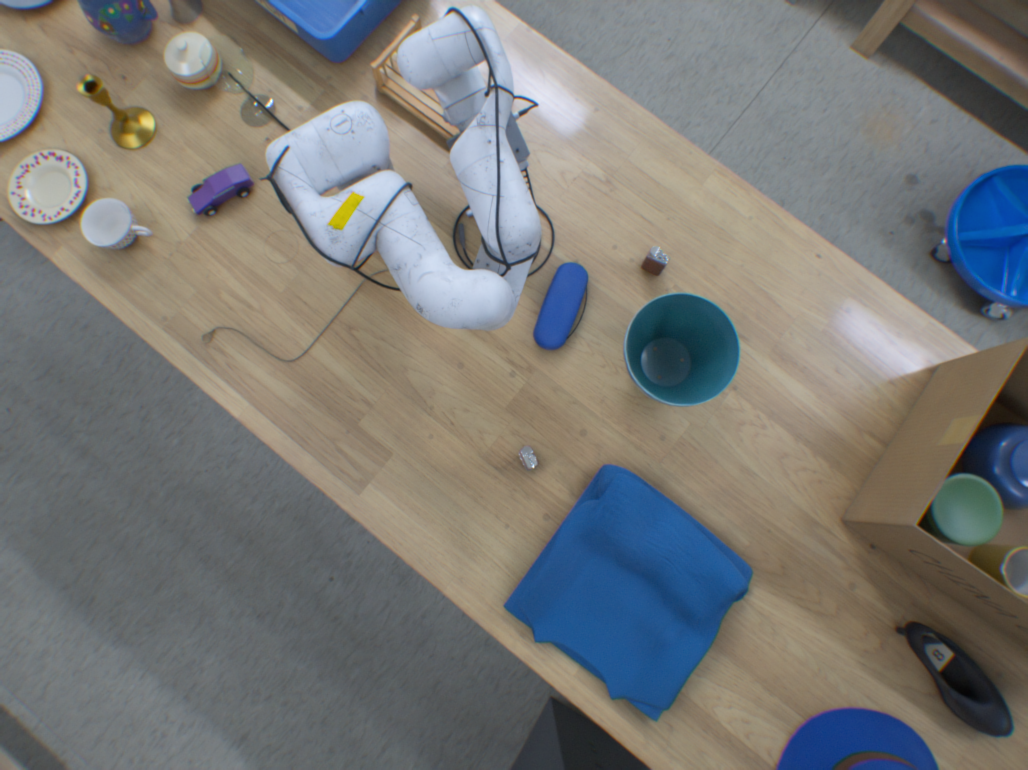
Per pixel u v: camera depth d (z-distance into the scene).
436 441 1.214
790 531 1.184
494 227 0.967
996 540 1.173
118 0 1.236
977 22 2.001
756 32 2.272
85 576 2.023
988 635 1.154
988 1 2.000
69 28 1.347
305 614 2.000
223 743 1.948
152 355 2.124
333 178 0.996
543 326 1.203
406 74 0.982
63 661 1.986
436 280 0.959
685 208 1.276
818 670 1.148
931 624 1.158
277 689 1.969
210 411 2.095
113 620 2.003
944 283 2.133
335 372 1.235
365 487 1.203
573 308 1.212
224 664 1.981
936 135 2.210
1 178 1.299
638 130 1.301
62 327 2.140
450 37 0.957
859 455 1.203
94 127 1.313
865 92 2.235
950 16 2.005
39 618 2.006
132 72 1.330
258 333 1.248
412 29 1.255
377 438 1.216
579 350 1.237
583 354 1.235
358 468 1.208
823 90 2.237
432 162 1.295
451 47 0.962
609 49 2.267
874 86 2.238
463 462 1.208
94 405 2.101
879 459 1.196
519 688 1.963
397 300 1.254
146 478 2.065
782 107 2.230
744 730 1.135
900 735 1.114
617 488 1.121
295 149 0.965
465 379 1.231
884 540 1.121
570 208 1.278
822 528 1.184
